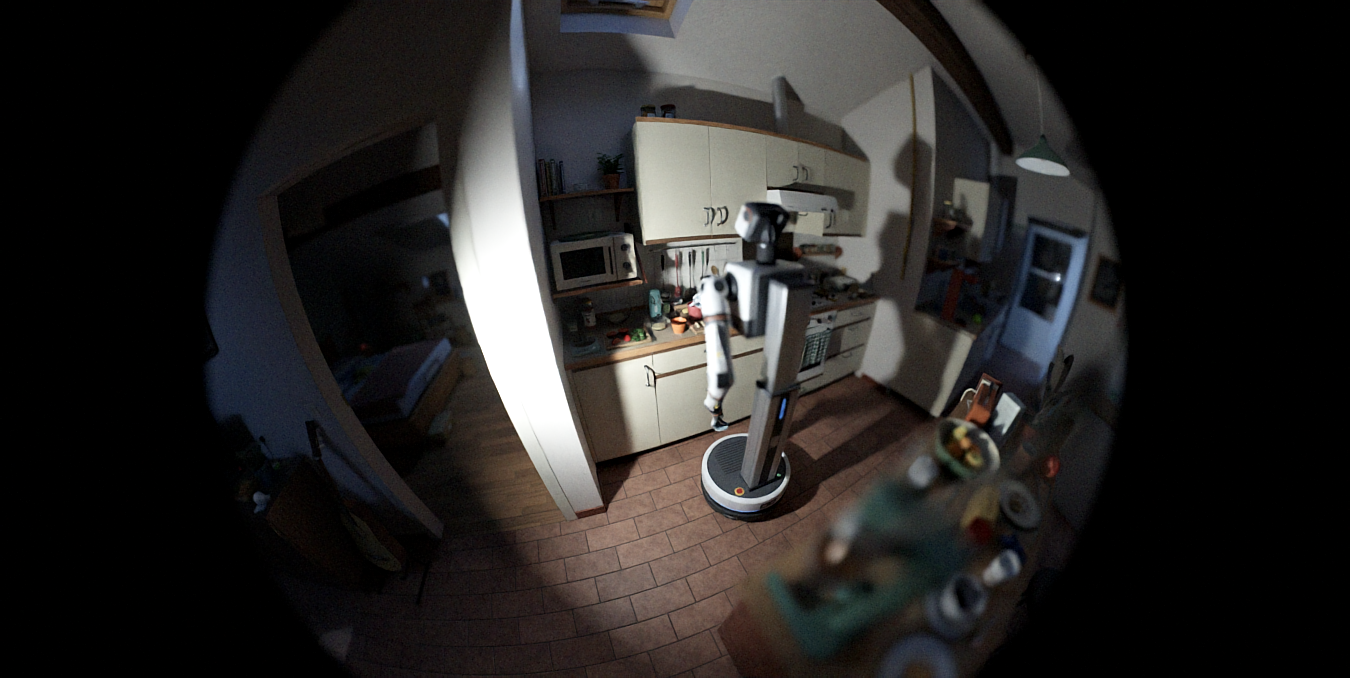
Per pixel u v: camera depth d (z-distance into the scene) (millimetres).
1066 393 58
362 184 1310
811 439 1886
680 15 932
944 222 1411
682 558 1214
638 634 853
